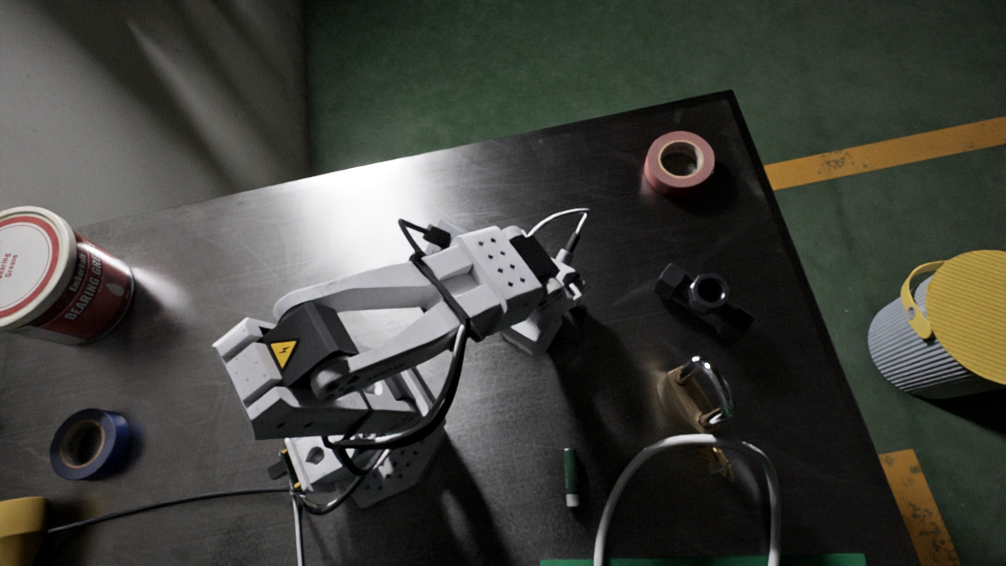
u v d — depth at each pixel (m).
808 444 0.447
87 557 0.481
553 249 0.530
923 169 1.412
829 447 0.445
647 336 0.492
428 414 0.285
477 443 0.477
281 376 0.251
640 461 0.432
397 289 0.291
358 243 0.556
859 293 1.324
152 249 0.582
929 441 1.200
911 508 1.160
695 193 0.533
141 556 0.476
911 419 1.218
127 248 0.585
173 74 0.998
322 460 0.419
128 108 0.856
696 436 0.407
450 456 0.475
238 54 1.283
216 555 0.469
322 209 0.575
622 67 1.624
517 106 1.619
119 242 0.589
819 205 1.411
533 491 0.458
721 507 0.439
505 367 0.496
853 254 1.358
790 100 1.524
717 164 0.541
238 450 0.498
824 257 1.364
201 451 0.502
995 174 1.387
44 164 0.678
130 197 0.820
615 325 0.498
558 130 0.575
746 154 0.541
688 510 0.441
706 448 0.420
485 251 0.313
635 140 0.561
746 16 1.636
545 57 1.668
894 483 1.179
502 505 0.457
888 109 1.481
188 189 0.974
